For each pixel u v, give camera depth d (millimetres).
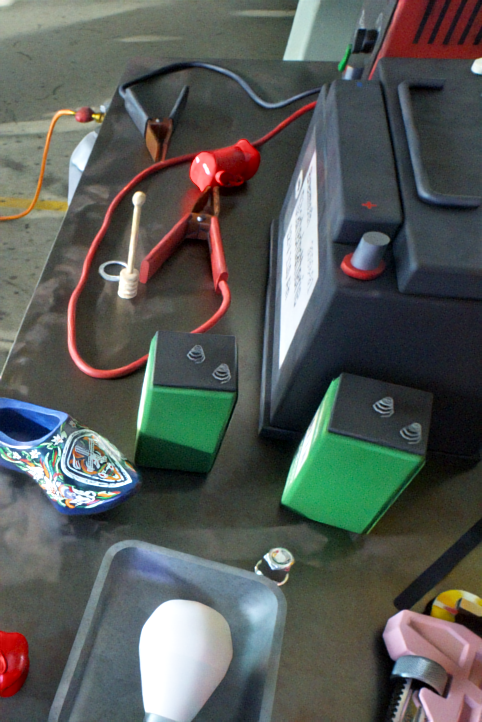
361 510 447
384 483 419
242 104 904
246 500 496
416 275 386
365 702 398
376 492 428
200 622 370
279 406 502
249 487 503
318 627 429
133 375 588
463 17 669
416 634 395
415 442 393
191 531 482
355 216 418
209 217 694
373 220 416
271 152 817
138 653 425
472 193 422
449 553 454
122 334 624
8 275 2141
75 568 470
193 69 988
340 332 432
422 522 473
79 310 651
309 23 1019
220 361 450
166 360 454
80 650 400
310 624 431
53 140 2703
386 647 418
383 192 431
